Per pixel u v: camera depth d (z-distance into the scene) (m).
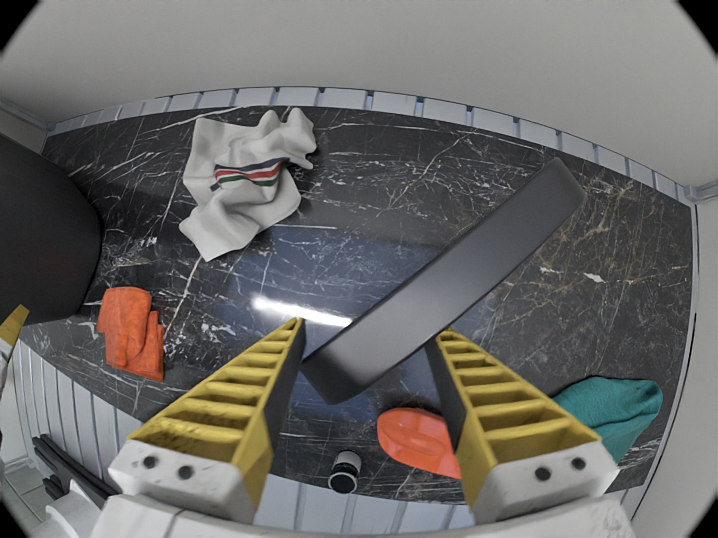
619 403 0.269
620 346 0.286
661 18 0.092
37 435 0.358
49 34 0.157
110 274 0.349
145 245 0.345
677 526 0.158
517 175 0.311
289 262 0.326
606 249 0.296
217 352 0.328
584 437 0.066
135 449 0.061
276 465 0.314
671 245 0.284
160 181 0.349
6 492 0.376
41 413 0.358
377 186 0.323
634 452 0.270
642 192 0.293
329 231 0.325
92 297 0.351
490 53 0.225
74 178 0.372
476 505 0.066
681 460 0.218
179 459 0.061
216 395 0.097
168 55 0.265
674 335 0.276
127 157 0.359
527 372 0.297
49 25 0.143
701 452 0.185
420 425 0.270
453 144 0.319
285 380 0.112
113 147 0.365
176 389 0.330
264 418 0.087
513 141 0.314
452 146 0.319
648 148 0.257
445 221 0.315
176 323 0.334
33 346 0.365
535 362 0.297
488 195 0.313
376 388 0.311
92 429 0.342
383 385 0.310
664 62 0.130
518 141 0.313
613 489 0.269
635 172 0.296
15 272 0.200
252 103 0.345
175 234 0.341
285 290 0.325
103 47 0.221
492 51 0.222
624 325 0.288
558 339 0.296
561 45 0.181
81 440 0.344
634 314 0.287
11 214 0.177
